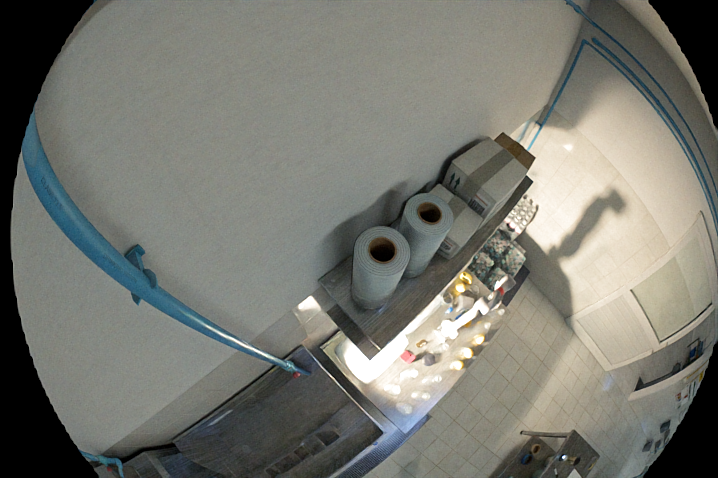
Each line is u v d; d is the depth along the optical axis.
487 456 1.798
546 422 1.942
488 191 0.750
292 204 0.444
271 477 1.020
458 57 0.461
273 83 0.258
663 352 2.206
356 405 1.297
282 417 1.374
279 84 0.264
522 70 0.766
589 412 1.935
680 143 0.693
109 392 0.295
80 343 0.196
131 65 0.120
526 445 1.662
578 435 1.209
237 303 0.520
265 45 0.214
